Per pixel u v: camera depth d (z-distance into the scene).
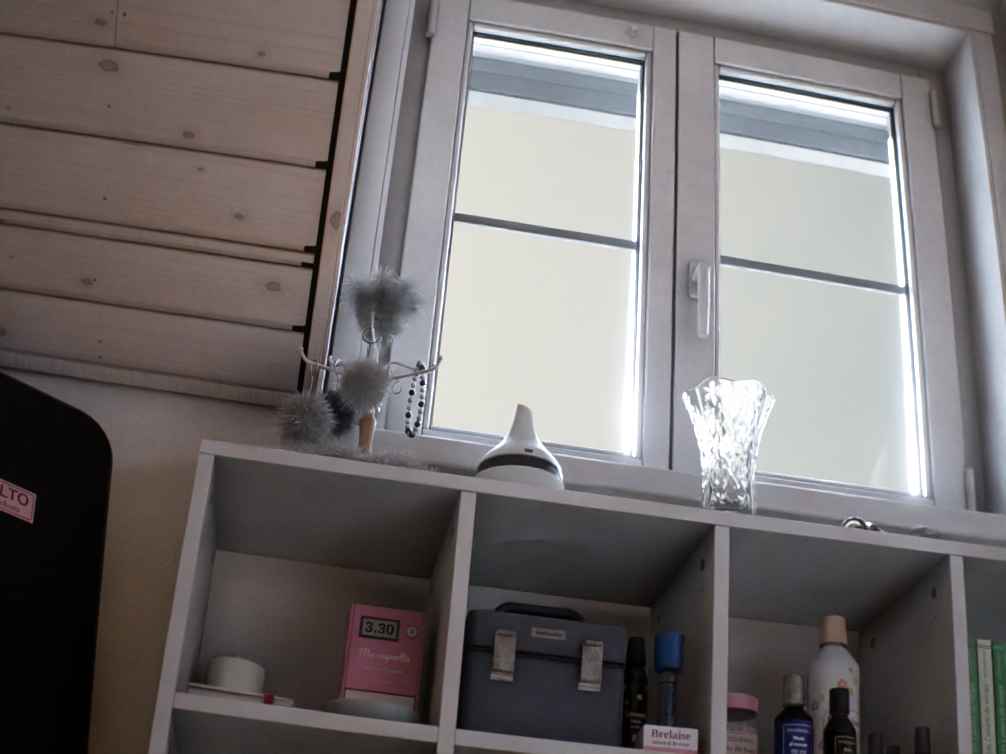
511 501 1.711
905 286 2.480
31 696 1.604
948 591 1.743
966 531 2.061
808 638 2.023
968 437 2.350
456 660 1.600
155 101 1.818
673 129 2.519
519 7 2.592
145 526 1.945
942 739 1.689
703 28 2.665
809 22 2.634
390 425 2.175
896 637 1.880
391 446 1.981
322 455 1.747
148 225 1.911
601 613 1.993
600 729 1.634
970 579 1.823
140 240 1.922
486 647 1.659
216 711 1.532
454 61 2.511
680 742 1.615
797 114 2.883
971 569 1.794
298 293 1.964
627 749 1.584
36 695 1.610
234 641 1.893
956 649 1.700
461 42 2.533
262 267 1.943
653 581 1.900
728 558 1.709
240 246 1.927
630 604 1.980
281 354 2.013
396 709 1.576
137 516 1.950
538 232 2.412
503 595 1.983
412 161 2.421
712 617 1.675
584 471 2.009
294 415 1.824
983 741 1.669
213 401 2.045
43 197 1.884
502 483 1.705
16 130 1.834
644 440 2.232
